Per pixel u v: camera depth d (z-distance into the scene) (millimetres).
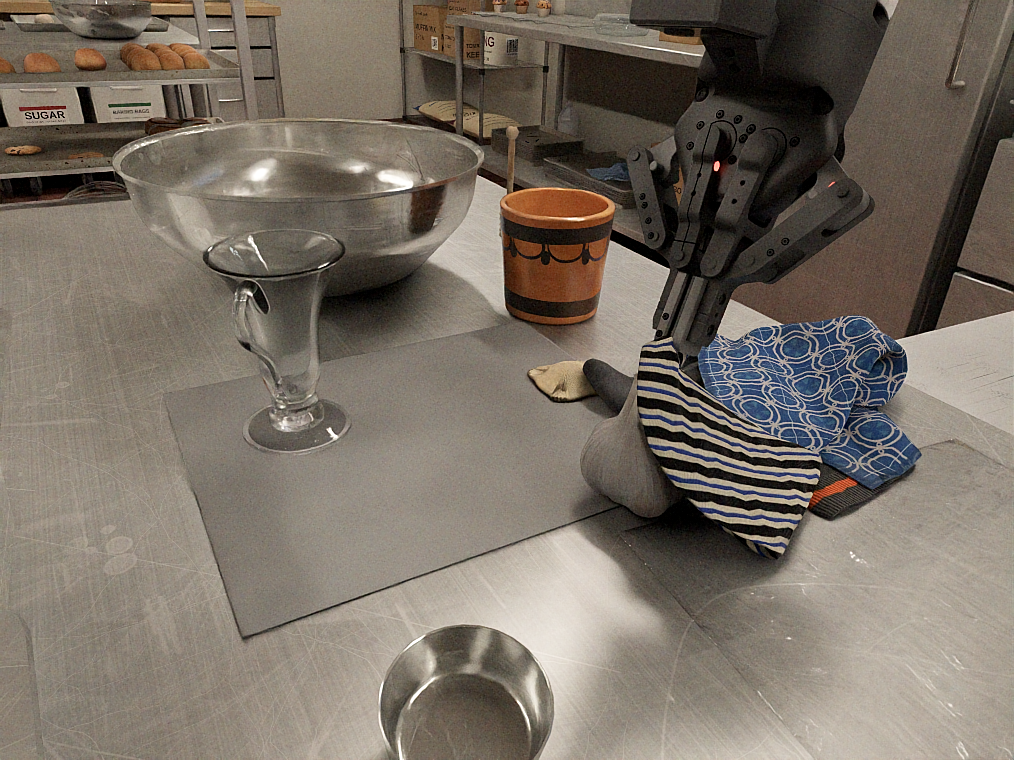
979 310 1863
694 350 388
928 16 1819
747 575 360
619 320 616
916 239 1954
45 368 520
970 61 1759
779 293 2377
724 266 366
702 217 374
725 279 369
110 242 746
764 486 380
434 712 284
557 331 595
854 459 443
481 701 288
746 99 367
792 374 511
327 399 491
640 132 3989
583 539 380
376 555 364
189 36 2536
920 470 441
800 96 347
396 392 501
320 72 5123
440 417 475
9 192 3937
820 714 295
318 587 344
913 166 1922
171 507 394
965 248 1861
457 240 783
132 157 646
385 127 776
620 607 340
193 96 2459
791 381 502
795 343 531
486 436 457
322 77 5142
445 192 592
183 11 3930
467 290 664
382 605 337
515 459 437
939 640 330
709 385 493
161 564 357
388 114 5464
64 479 412
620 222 3109
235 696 295
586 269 584
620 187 3358
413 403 489
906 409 502
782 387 489
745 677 309
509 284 607
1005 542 387
